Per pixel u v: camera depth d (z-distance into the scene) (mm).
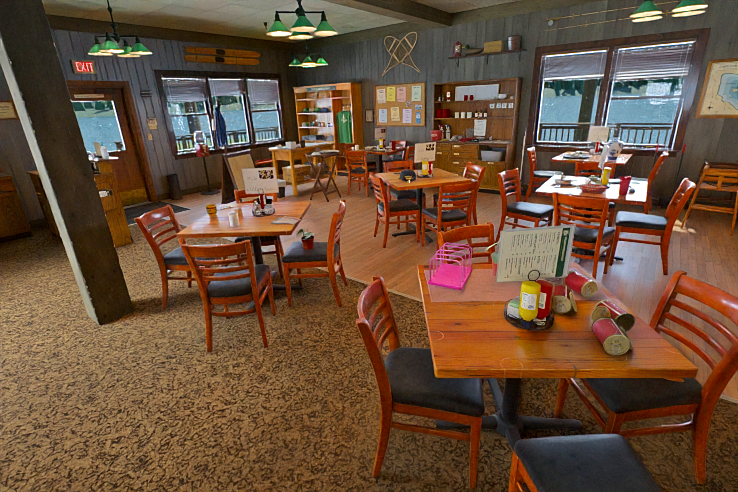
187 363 2592
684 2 3482
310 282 3689
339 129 8640
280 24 3828
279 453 1893
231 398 2263
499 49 6176
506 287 1869
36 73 2521
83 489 1754
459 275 1976
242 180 5876
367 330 1474
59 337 2959
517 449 1352
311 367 2500
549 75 5966
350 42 8089
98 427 2096
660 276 3511
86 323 3140
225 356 2648
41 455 1939
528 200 6214
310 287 3589
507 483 1698
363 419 2073
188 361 2612
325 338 2801
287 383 2366
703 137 5106
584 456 1290
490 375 1324
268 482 1749
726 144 4988
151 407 2221
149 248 4787
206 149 7442
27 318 3257
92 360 2667
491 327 1553
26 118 2578
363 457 1852
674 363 1305
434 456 1841
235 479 1770
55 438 2037
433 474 1753
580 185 3646
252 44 8227
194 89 7388
